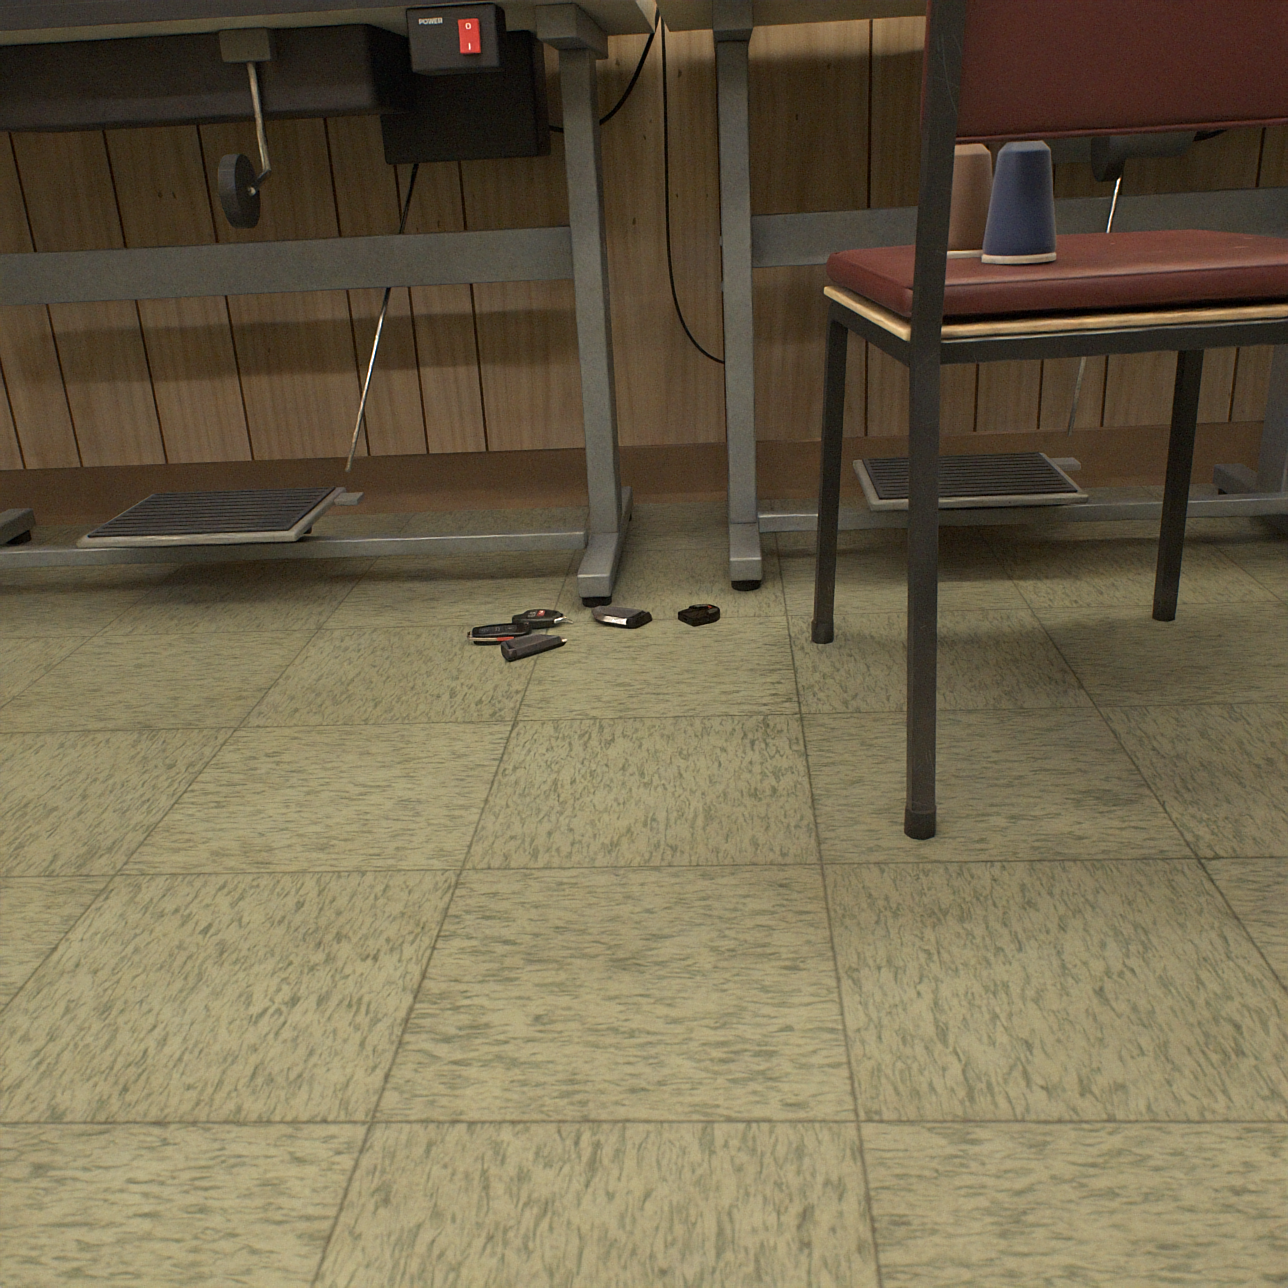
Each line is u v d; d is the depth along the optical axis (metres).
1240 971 0.912
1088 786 1.178
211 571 1.958
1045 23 0.940
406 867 1.106
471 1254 0.713
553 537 1.785
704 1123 0.798
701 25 1.822
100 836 1.188
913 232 1.767
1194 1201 0.721
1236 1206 0.716
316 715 1.423
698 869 1.078
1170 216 1.741
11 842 1.186
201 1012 0.931
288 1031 0.905
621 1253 0.708
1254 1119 0.778
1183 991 0.895
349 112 1.640
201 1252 0.724
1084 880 1.032
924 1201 0.731
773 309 2.072
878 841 1.106
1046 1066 0.830
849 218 1.765
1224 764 1.204
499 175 2.021
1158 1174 0.741
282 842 1.159
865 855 1.085
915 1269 0.688
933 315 1.017
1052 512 1.782
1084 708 1.335
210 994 0.951
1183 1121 0.779
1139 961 0.929
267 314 2.121
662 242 2.044
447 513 2.205
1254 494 1.779
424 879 1.086
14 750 1.378
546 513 2.171
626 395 2.136
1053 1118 0.787
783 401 2.125
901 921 0.992
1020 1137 0.773
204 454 2.215
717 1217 0.728
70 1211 0.758
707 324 2.087
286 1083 0.854
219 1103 0.839
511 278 1.796
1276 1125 0.772
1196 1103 0.793
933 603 1.067
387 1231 0.731
